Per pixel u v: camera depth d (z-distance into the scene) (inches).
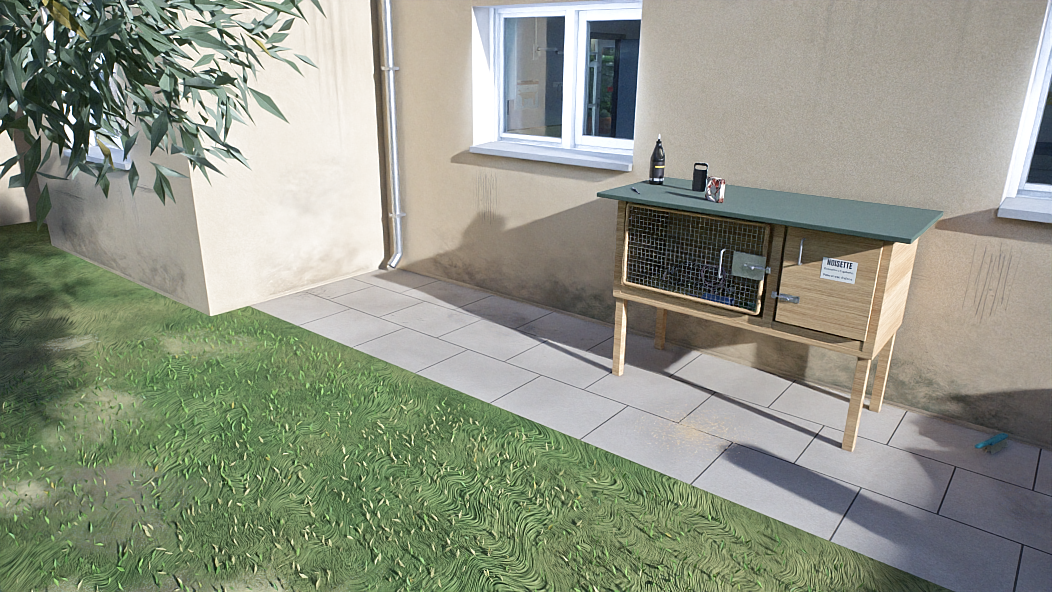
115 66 198.07
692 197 145.77
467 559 103.80
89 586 97.70
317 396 152.83
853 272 123.68
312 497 117.92
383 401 150.96
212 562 102.59
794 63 146.61
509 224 207.89
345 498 117.76
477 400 151.88
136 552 104.46
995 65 125.33
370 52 222.47
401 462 128.38
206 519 112.04
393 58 219.07
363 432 138.45
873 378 152.20
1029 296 130.60
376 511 114.49
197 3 59.23
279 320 196.28
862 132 141.66
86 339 181.76
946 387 143.42
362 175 230.26
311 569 101.42
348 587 98.07
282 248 212.50
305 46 204.24
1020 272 130.57
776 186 155.27
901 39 133.45
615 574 101.13
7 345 177.48
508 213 207.08
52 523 110.67
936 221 137.22
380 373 164.25
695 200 142.71
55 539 107.04
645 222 162.07
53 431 137.51
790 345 162.23
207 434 137.07
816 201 143.11
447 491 119.97
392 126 224.76
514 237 207.90
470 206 216.22
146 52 58.19
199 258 194.38
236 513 113.59
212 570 101.00
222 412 145.54
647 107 170.32
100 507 114.70
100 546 105.64
